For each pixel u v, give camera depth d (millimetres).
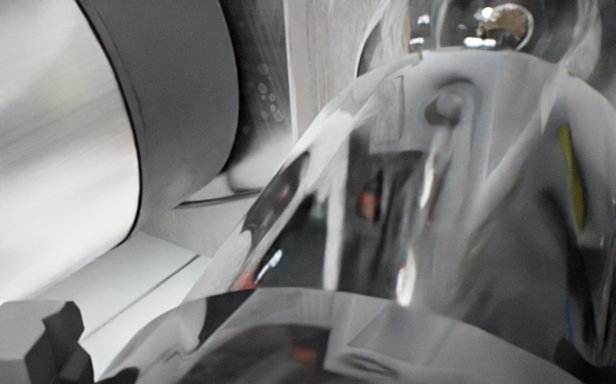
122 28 349
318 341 62
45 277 385
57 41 329
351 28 420
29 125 321
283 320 66
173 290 610
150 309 594
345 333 63
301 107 412
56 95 328
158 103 370
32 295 397
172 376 66
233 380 61
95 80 341
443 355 60
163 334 76
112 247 477
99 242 405
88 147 347
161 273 637
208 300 77
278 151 439
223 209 522
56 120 330
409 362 59
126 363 77
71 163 343
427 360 59
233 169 485
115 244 442
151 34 359
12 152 318
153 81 364
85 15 338
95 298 626
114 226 402
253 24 395
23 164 324
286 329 65
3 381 72
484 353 61
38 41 323
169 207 458
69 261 393
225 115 416
